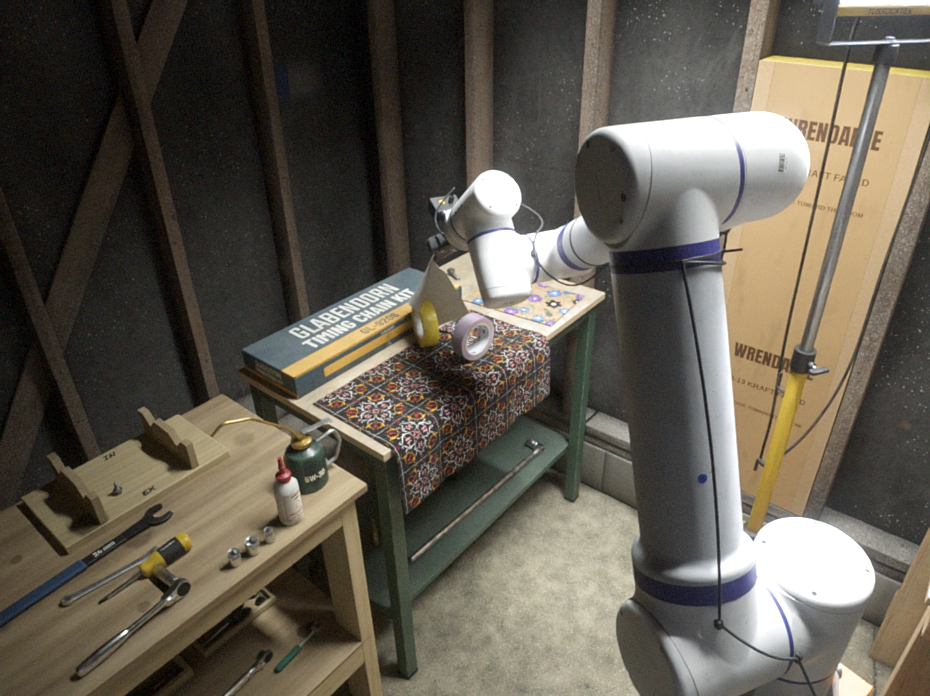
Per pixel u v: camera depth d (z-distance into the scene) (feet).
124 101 5.736
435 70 7.094
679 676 2.605
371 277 9.045
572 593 6.516
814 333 4.204
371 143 8.164
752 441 6.169
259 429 4.806
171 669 4.748
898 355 5.308
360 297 5.888
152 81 5.886
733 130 2.488
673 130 2.428
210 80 6.387
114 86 5.715
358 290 8.924
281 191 7.099
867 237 4.849
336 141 7.835
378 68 7.205
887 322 4.996
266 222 7.424
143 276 6.477
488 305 4.282
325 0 7.113
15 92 5.144
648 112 5.819
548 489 7.774
